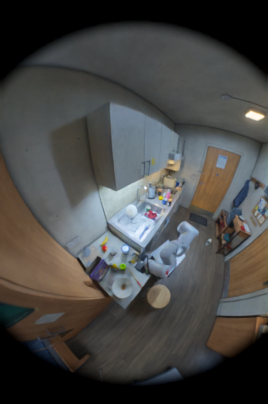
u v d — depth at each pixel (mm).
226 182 1662
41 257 253
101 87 394
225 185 1708
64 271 369
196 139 1679
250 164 1069
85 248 937
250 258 630
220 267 1150
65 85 221
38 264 200
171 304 835
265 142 562
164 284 1118
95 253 919
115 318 683
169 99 715
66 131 427
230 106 404
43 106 219
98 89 392
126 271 779
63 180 563
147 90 577
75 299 233
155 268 403
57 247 547
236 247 1059
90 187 793
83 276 595
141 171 849
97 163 664
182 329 480
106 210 1070
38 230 386
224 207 1929
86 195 786
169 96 646
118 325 598
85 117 472
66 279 317
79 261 904
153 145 843
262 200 728
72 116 399
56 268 312
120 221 1124
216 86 251
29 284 98
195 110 840
